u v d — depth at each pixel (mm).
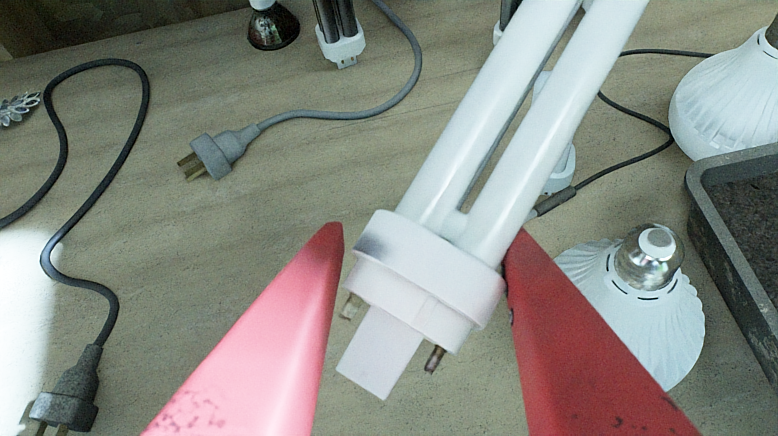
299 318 106
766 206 335
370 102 473
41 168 477
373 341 128
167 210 439
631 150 418
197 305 393
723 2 485
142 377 371
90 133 492
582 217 394
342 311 132
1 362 388
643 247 255
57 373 379
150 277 410
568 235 388
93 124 497
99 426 357
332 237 135
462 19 512
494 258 126
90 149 482
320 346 113
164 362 375
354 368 127
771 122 353
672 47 465
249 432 82
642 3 137
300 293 114
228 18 551
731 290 332
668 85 445
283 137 464
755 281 300
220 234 422
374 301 123
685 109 390
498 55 135
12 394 375
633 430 80
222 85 504
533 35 135
